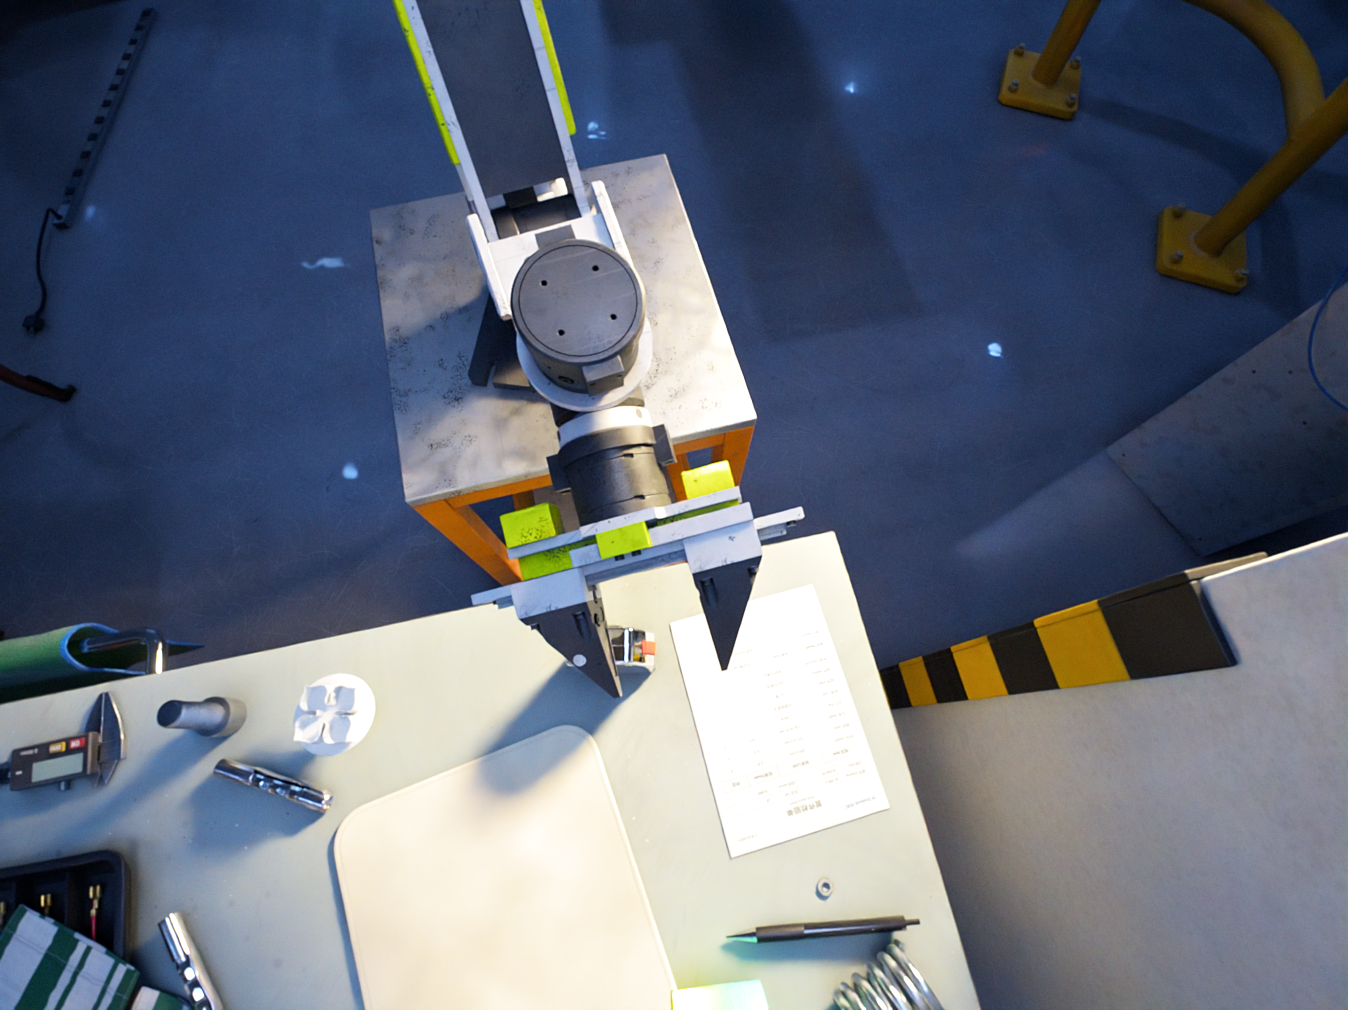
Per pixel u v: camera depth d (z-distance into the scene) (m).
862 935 0.458
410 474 0.604
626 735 0.504
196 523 1.399
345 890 0.462
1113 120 1.860
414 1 0.311
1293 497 1.148
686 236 0.707
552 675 0.520
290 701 0.511
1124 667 0.507
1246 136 1.851
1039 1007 0.764
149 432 1.475
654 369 0.647
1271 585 0.378
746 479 1.448
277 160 1.769
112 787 0.487
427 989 0.442
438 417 0.626
